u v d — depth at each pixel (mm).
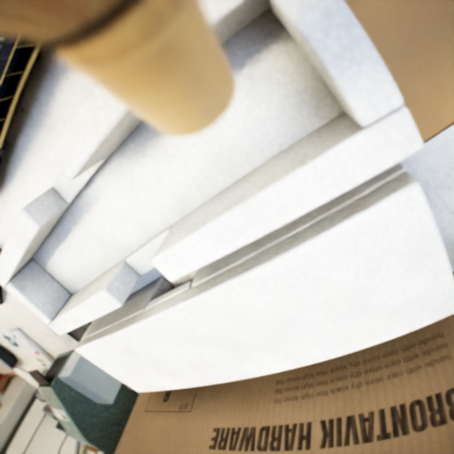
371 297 163
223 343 226
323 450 177
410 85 144
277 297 179
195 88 55
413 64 136
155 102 54
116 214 237
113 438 466
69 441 923
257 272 170
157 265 186
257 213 146
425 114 152
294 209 139
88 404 471
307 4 85
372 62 92
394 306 163
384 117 105
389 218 130
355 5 126
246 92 158
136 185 215
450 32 115
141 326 240
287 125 165
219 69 57
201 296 195
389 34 130
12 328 580
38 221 198
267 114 163
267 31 135
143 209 227
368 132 109
